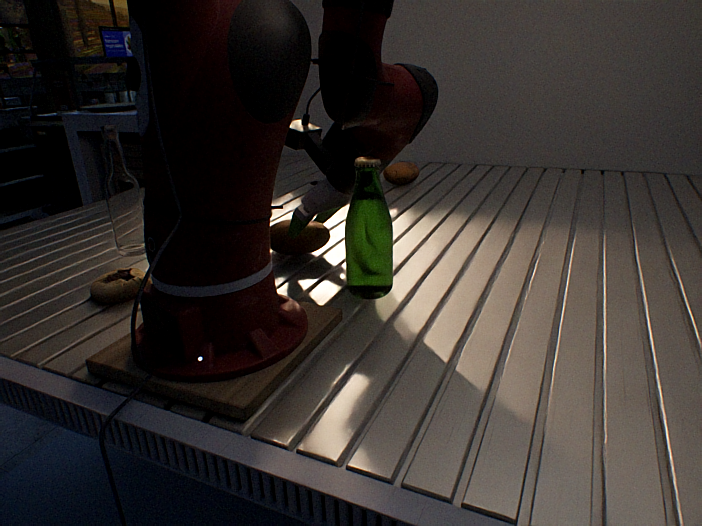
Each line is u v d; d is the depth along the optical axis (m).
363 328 0.652
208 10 0.468
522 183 1.327
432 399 0.520
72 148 2.479
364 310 0.698
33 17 5.016
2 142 3.894
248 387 0.513
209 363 0.530
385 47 1.565
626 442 0.446
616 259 0.829
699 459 0.424
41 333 0.674
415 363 0.573
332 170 0.794
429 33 1.496
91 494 1.128
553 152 1.467
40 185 3.945
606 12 1.294
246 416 0.491
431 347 0.603
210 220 0.493
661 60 1.281
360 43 0.574
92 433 0.543
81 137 2.455
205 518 1.056
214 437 0.478
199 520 1.052
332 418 0.491
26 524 1.060
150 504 1.096
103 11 7.867
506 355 0.602
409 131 0.719
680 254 0.838
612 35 1.306
